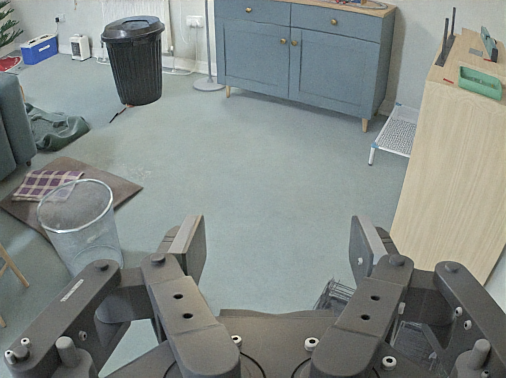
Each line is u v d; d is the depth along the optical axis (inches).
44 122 104.05
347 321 3.54
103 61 143.91
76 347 3.95
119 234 67.79
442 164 40.36
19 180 81.47
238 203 74.21
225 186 78.39
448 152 39.22
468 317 3.70
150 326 52.94
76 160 82.74
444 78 36.37
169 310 3.78
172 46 124.73
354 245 6.28
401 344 46.08
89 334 4.16
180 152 88.59
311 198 75.08
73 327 3.84
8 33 160.68
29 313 53.25
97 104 111.29
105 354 4.49
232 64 101.81
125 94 106.51
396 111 93.80
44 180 75.02
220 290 58.21
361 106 89.32
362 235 5.73
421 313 4.71
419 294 4.64
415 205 45.01
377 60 81.02
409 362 3.22
